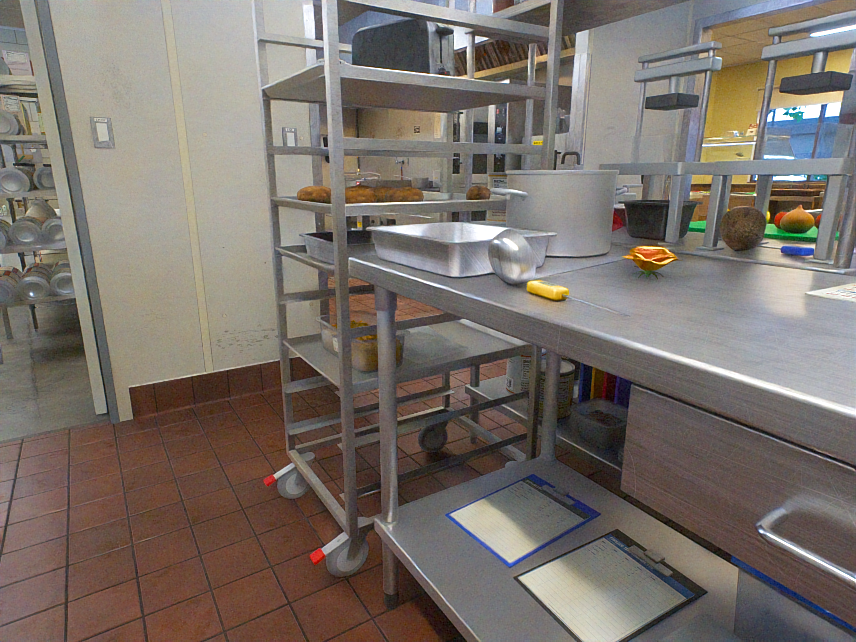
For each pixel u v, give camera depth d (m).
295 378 2.808
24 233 3.232
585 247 1.145
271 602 1.400
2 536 1.664
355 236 1.672
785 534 0.482
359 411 1.924
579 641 0.984
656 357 0.552
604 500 1.407
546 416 1.548
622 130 3.725
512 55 5.053
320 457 2.104
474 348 1.694
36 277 3.153
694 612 1.055
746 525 0.510
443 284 0.878
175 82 2.236
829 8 6.222
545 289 0.773
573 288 0.847
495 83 1.376
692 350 0.551
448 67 1.428
